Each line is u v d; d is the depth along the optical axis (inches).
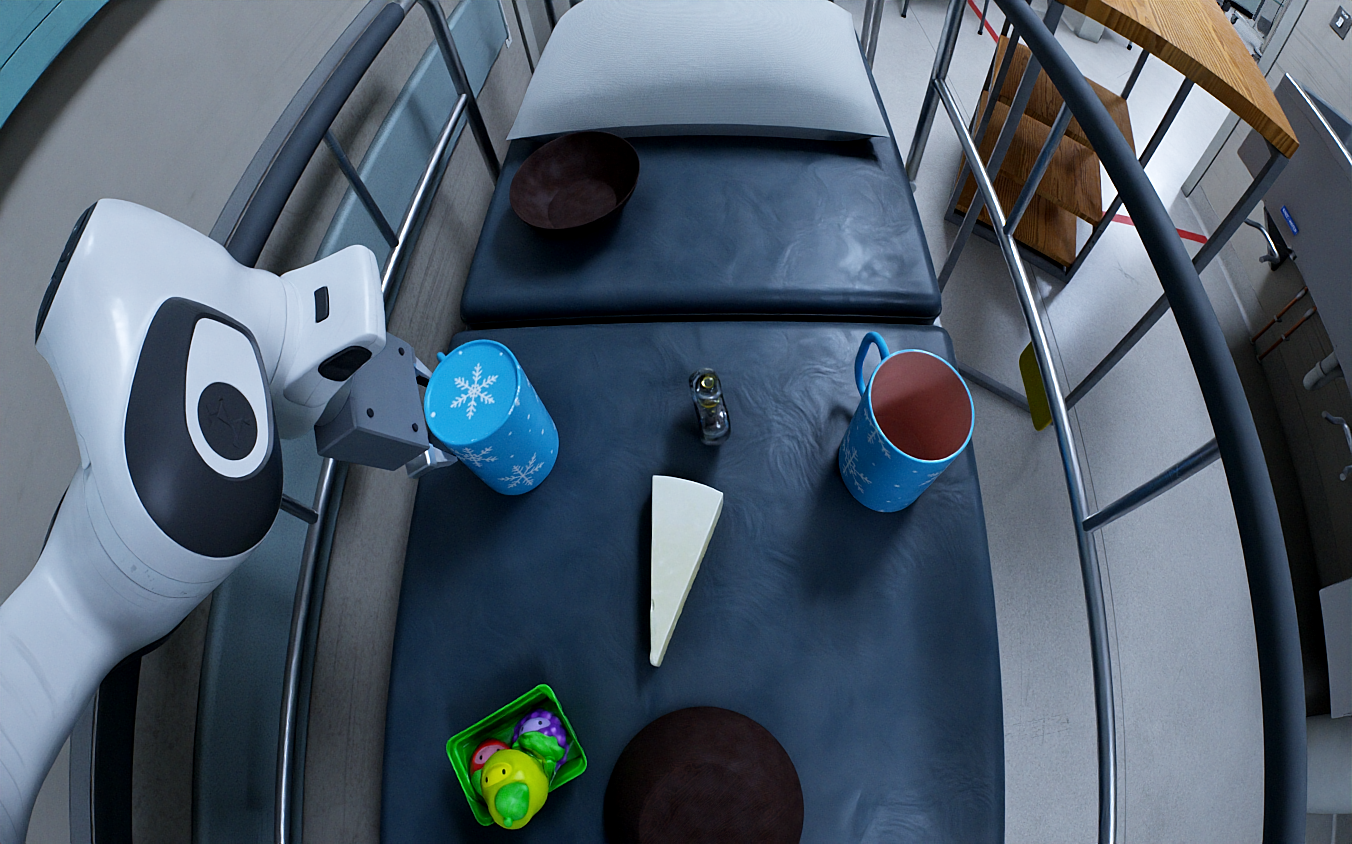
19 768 2.54
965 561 18.18
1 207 5.18
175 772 10.89
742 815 13.74
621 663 17.65
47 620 4.32
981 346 55.02
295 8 16.03
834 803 15.28
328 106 15.64
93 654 5.14
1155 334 54.52
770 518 19.41
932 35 83.36
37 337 4.22
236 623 14.79
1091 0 20.01
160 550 5.31
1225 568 41.61
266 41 14.91
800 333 22.48
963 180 56.65
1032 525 46.64
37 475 7.30
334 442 11.83
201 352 6.22
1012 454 49.75
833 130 26.23
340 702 21.51
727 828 13.61
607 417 21.44
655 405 21.52
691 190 26.35
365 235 23.38
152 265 5.88
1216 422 8.94
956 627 17.26
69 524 4.98
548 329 23.50
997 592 44.47
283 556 17.89
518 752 13.65
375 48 17.72
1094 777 36.04
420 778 16.07
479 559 19.38
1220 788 31.96
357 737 22.39
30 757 2.87
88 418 4.70
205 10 11.19
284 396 9.51
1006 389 51.59
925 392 17.90
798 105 25.59
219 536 6.08
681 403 21.49
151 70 9.67
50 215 7.07
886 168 26.51
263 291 8.82
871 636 17.45
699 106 26.18
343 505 23.40
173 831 9.92
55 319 4.26
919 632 17.34
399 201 26.19
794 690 16.94
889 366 16.93
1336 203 23.85
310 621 19.20
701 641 17.82
